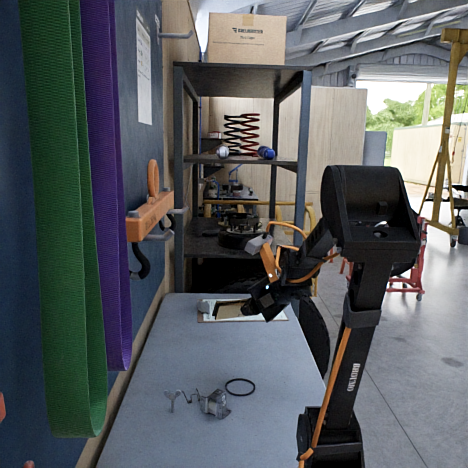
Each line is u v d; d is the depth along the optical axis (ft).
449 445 7.262
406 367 9.835
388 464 6.787
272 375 3.781
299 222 6.440
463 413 8.161
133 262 3.707
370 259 1.517
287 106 20.846
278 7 19.659
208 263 9.391
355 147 21.390
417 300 14.189
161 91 5.146
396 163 71.328
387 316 12.818
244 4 14.669
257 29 6.107
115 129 2.118
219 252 6.763
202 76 6.778
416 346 10.903
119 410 3.230
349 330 1.645
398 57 42.601
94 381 1.892
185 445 2.873
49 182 1.521
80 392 1.630
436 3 23.958
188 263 10.201
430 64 42.865
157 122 4.884
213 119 20.832
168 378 3.689
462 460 6.917
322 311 13.078
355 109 21.006
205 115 17.552
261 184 21.584
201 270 9.385
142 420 3.121
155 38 4.648
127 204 3.438
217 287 7.283
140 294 4.049
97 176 2.038
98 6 1.891
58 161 1.510
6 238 1.530
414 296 14.638
